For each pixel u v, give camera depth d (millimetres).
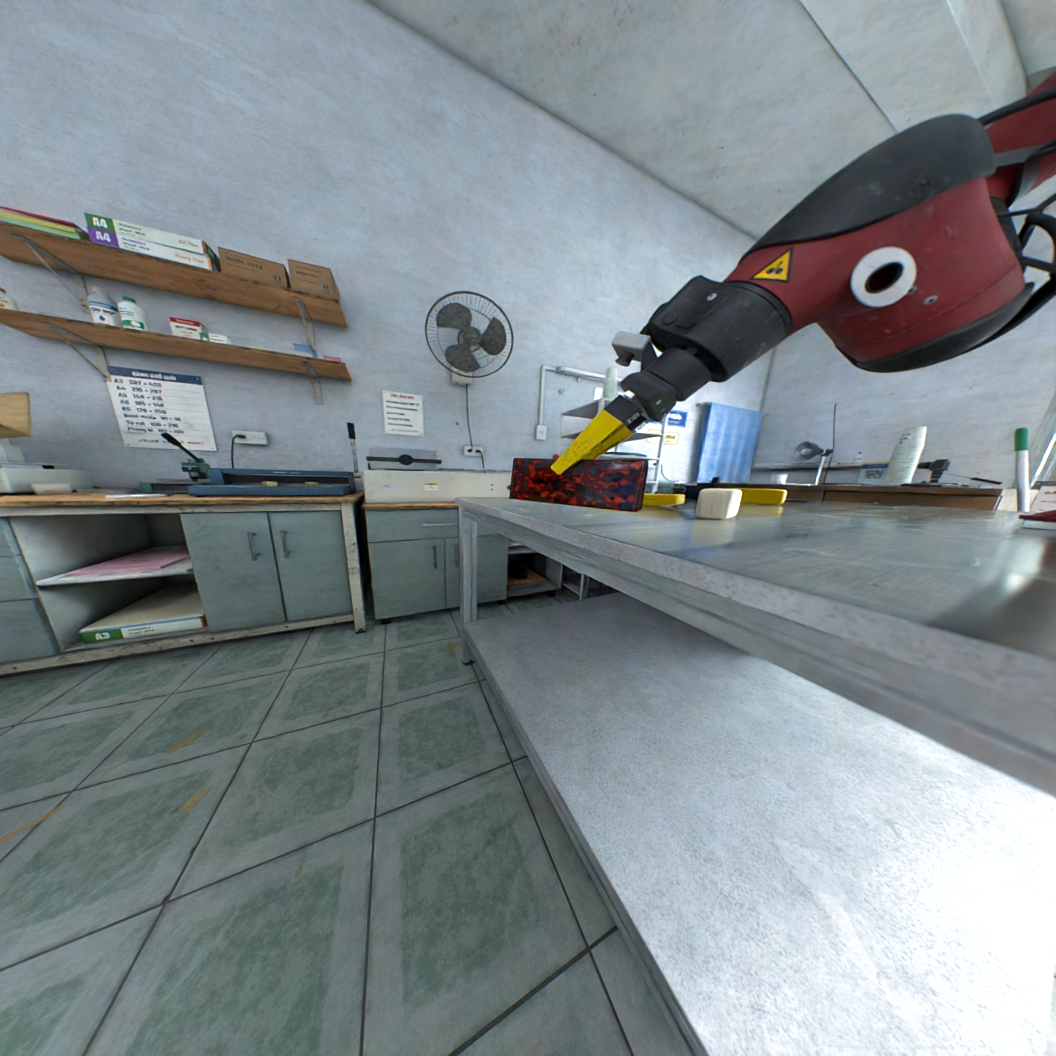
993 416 1736
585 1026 353
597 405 1404
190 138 1092
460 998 371
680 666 775
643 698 657
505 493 1464
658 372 259
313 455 1481
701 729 577
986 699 119
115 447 1203
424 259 1470
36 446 1121
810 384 2480
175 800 587
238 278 1081
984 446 1768
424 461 1400
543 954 406
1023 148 289
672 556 235
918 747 548
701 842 395
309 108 1193
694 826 414
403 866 495
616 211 1802
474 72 1374
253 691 887
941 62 1314
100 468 1201
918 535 367
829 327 243
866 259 186
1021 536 377
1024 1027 264
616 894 344
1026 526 463
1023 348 1642
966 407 1815
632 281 1959
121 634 971
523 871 492
